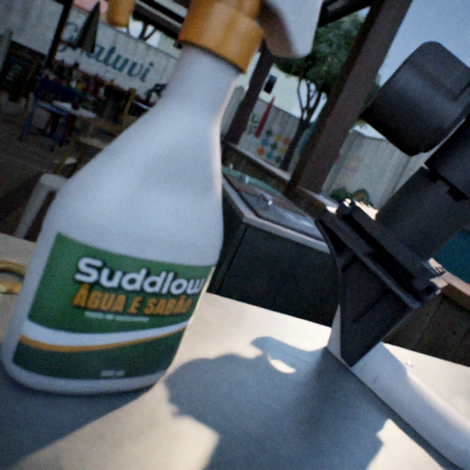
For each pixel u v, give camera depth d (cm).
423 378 36.8
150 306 17.5
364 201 1021.6
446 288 96.8
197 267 18.2
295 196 203.7
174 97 16.3
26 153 422.2
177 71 16.3
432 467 24.0
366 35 190.7
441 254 364.2
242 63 16.3
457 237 354.8
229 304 34.0
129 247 15.9
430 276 28.4
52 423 15.8
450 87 27.7
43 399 16.7
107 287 16.0
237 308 33.9
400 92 27.0
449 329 94.3
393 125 28.3
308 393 26.0
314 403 25.2
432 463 24.4
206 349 25.8
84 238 15.2
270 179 247.6
